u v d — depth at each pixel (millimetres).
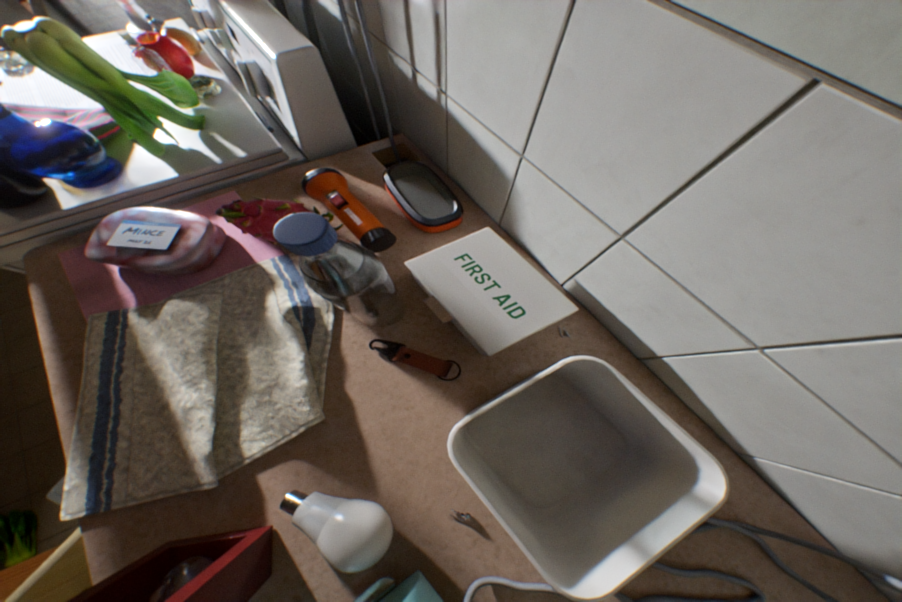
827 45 120
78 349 372
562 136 250
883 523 230
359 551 244
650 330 314
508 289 340
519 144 300
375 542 251
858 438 205
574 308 331
